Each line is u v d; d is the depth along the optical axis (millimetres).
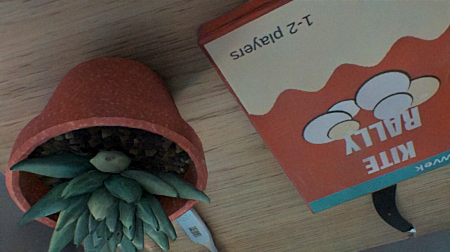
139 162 221
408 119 282
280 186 339
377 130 285
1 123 253
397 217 387
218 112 272
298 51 229
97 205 184
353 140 289
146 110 189
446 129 295
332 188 327
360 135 286
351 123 277
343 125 277
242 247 400
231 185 329
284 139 278
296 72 239
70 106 184
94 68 219
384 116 276
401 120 282
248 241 394
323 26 220
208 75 249
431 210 401
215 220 361
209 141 290
